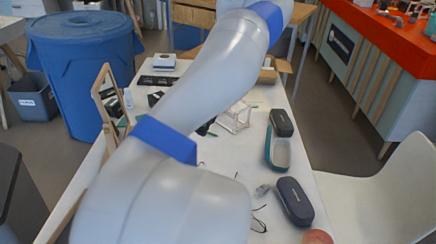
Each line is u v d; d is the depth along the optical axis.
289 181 0.847
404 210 1.082
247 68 0.267
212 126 1.139
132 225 0.151
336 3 2.880
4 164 0.978
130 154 0.184
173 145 0.198
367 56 2.243
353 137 2.372
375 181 1.282
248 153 1.013
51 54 1.674
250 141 1.071
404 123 1.860
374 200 1.222
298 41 4.357
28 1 3.864
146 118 0.202
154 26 4.467
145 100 1.279
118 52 1.818
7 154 1.018
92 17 1.913
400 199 1.124
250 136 1.096
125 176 0.166
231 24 0.288
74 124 2.047
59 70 1.736
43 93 2.209
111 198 0.157
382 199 1.204
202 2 1.968
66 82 1.805
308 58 3.808
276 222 0.778
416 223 0.992
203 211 0.154
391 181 1.201
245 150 1.026
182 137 0.203
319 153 2.178
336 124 2.522
